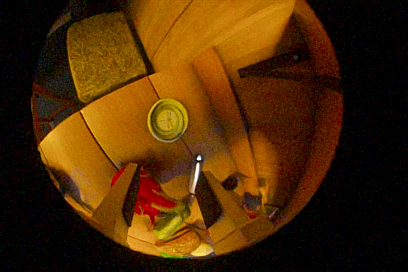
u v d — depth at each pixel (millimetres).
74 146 118
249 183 369
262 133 251
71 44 231
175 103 234
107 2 641
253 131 273
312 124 132
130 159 179
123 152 173
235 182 318
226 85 251
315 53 65
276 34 130
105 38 324
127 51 386
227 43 213
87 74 289
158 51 427
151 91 223
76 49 250
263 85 199
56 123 496
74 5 155
